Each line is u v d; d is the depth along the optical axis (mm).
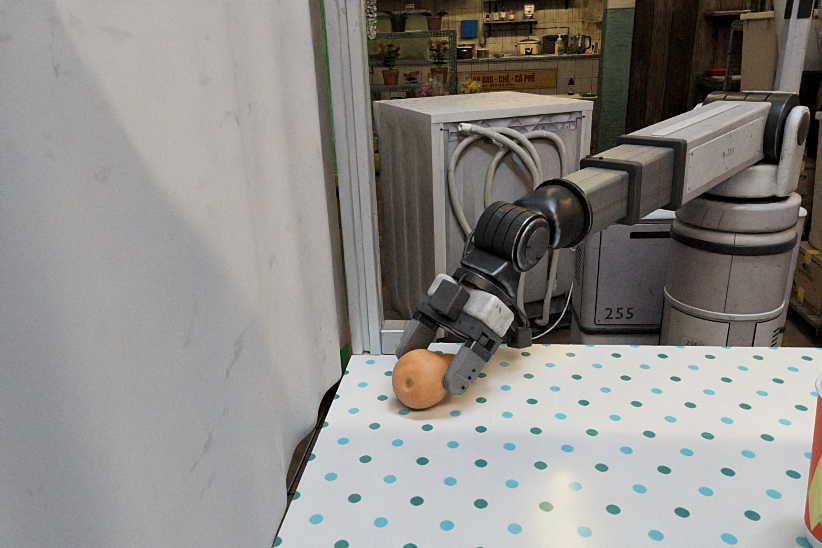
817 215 2353
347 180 765
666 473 598
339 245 836
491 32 9319
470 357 685
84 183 294
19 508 264
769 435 646
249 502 487
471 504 569
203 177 409
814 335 2362
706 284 1224
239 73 492
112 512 307
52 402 270
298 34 638
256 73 540
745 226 1157
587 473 603
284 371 621
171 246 383
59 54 278
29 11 255
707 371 772
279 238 597
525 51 8867
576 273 1625
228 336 447
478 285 702
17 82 246
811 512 499
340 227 4003
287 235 608
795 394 716
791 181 1157
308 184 682
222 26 437
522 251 708
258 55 540
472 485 593
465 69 7474
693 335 1270
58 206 269
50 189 264
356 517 560
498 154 2103
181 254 392
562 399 726
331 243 814
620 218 856
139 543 331
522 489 585
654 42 4738
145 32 351
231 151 452
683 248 1251
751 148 1094
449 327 732
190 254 401
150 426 357
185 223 394
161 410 372
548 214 746
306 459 1785
